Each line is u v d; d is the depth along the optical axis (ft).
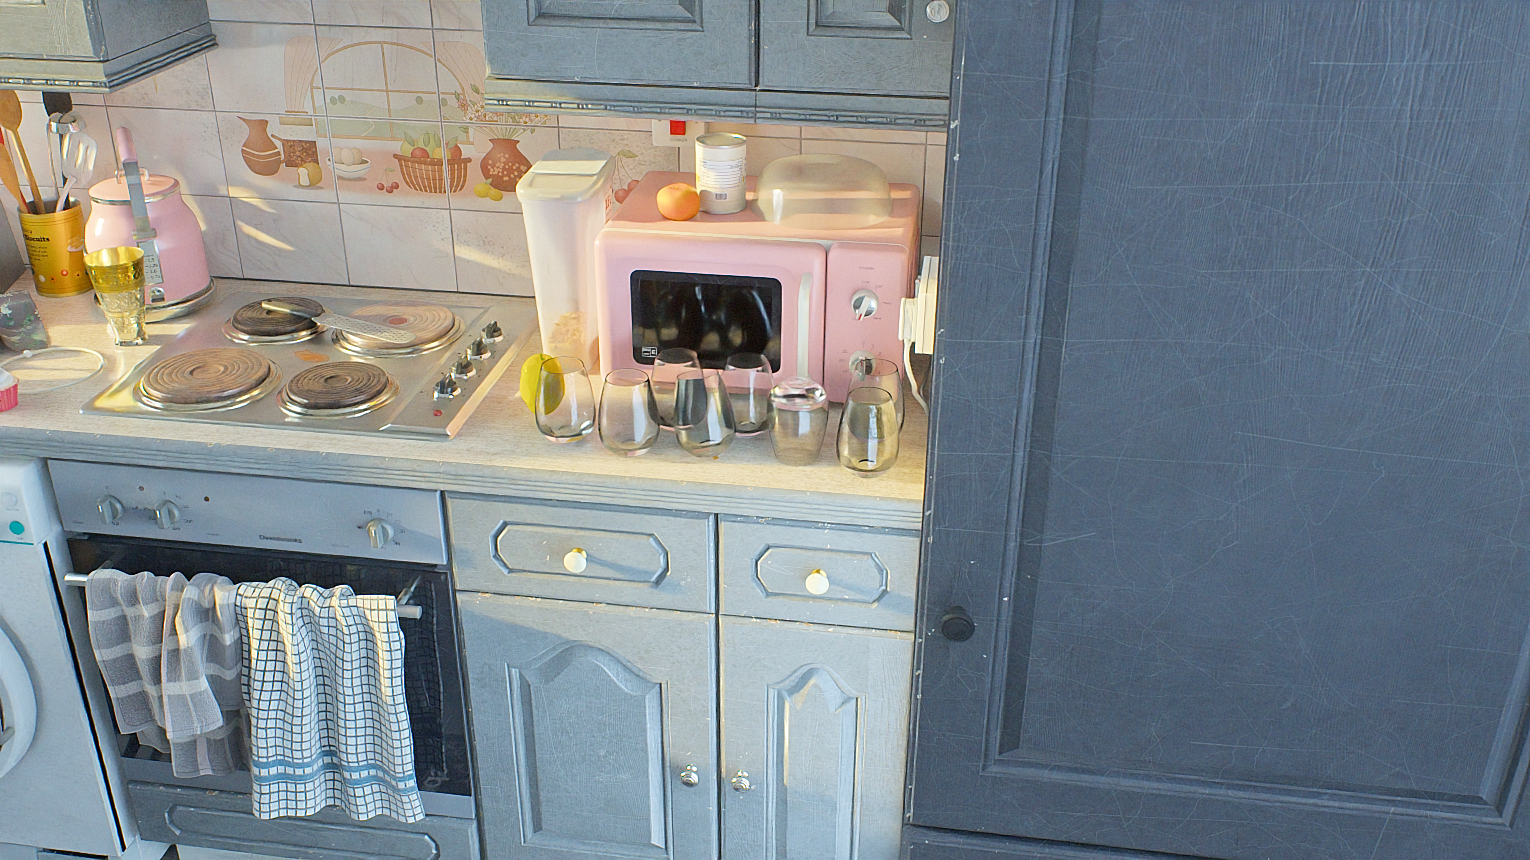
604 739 7.032
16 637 7.243
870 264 6.523
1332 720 4.126
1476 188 3.401
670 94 6.483
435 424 6.643
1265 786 4.302
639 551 6.503
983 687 4.259
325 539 6.744
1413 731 4.100
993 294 3.703
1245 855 4.388
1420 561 3.858
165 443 6.587
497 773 7.238
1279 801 4.284
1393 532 3.832
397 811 7.184
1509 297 3.504
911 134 7.457
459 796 7.349
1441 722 4.073
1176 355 3.703
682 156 7.702
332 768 7.153
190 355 7.269
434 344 7.528
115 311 7.448
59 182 8.353
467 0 7.501
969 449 3.913
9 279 8.312
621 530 6.474
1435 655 3.979
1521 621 3.892
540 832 7.406
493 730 7.114
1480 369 3.596
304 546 6.781
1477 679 3.993
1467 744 4.092
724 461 6.444
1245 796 4.294
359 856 7.628
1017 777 4.393
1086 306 3.681
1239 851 4.385
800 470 6.372
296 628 6.687
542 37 6.456
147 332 7.733
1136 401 3.777
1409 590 3.902
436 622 6.866
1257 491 3.839
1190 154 3.468
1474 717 4.049
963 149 3.546
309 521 6.711
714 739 6.941
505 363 7.341
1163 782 4.326
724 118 6.468
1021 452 3.900
